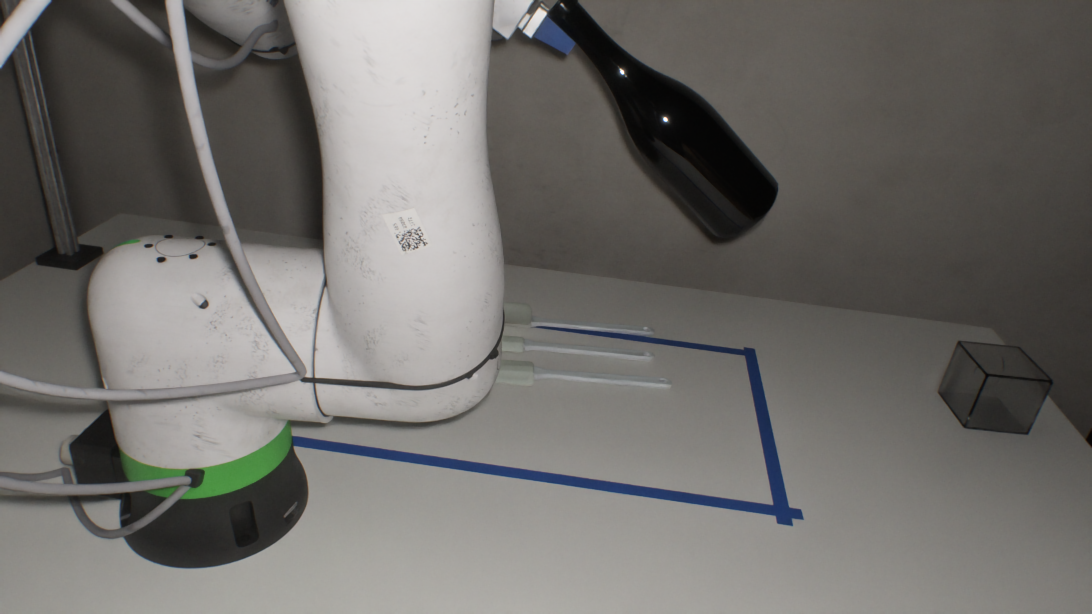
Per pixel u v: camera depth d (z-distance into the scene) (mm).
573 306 1092
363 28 329
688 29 1156
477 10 349
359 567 639
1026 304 1283
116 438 601
